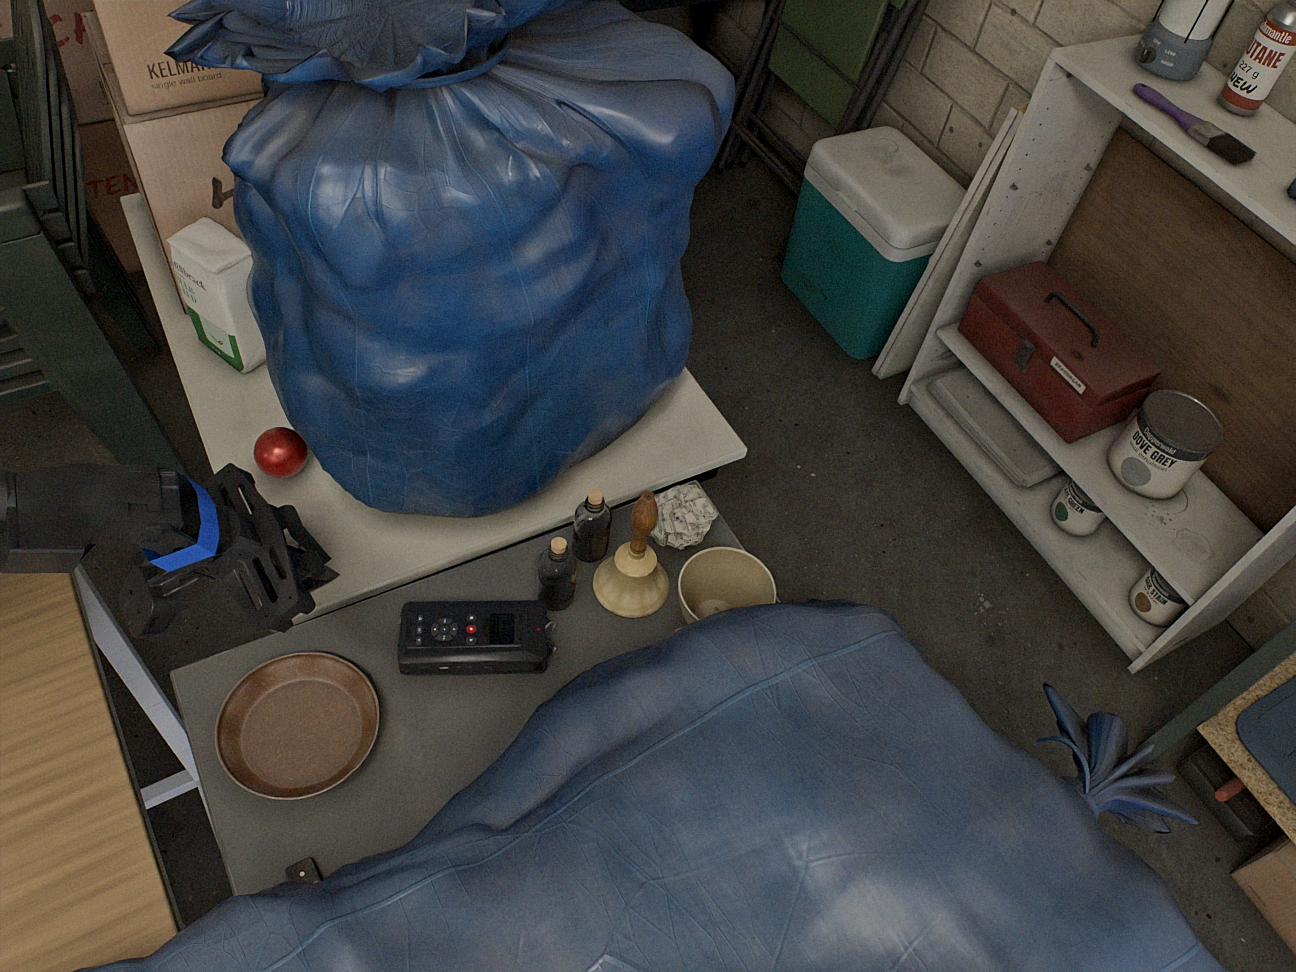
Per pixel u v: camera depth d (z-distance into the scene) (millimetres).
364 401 966
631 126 857
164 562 710
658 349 1145
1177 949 622
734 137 2699
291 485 1124
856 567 2009
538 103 845
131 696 1669
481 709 951
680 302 1184
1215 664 1958
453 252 856
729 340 2381
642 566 1005
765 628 773
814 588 1966
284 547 771
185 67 1045
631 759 706
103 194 2124
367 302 879
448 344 935
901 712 728
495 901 637
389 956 615
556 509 1144
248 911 643
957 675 1879
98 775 835
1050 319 1947
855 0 2212
